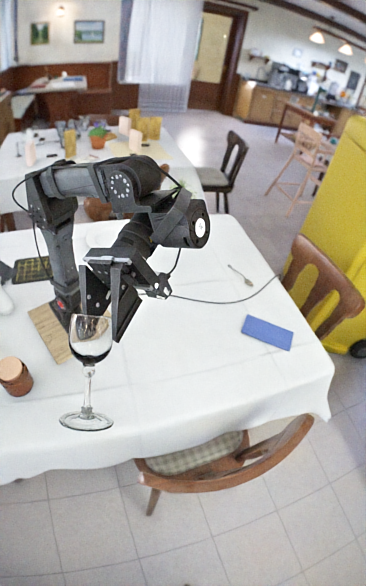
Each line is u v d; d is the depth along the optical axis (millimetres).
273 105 5581
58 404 665
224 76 5636
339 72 5844
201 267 1100
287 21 4712
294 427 679
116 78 4839
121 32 4081
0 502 969
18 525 923
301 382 817
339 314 1113
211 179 2284
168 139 2079
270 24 4716
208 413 721
